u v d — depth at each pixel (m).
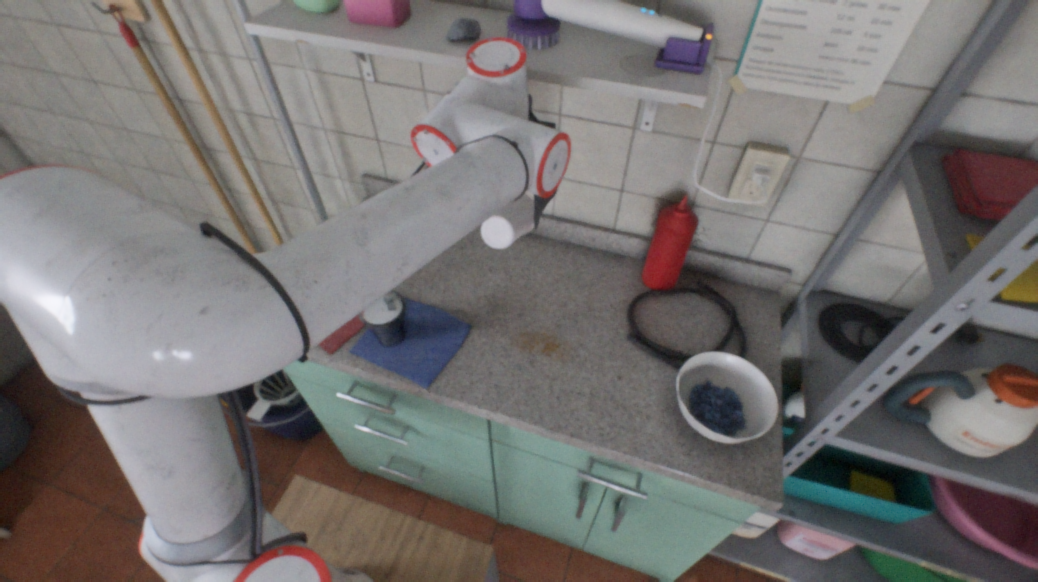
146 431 0.420
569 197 1.112
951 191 0.703
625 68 0.711
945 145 0.787
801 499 1.142
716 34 0.779
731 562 1.517
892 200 0.879
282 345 0.324
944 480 1.170
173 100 1.311
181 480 0.469
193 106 1.302
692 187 0.991
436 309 1.047
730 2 0.742
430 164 0.640
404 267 0.405
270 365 0.327
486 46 0.643
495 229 0.829
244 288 0.309
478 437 1.071
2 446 1.648
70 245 0.302
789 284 1.088
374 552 0.745
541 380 0.937
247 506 0.568
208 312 0.295
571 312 1.047
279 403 1.597
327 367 1.058
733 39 0.776
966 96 0.731
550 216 1.163
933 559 1.061
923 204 0.691
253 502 0.506
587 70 0.706
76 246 0.301
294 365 1.114
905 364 0.673
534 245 1.183
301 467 1.702
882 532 1.096
